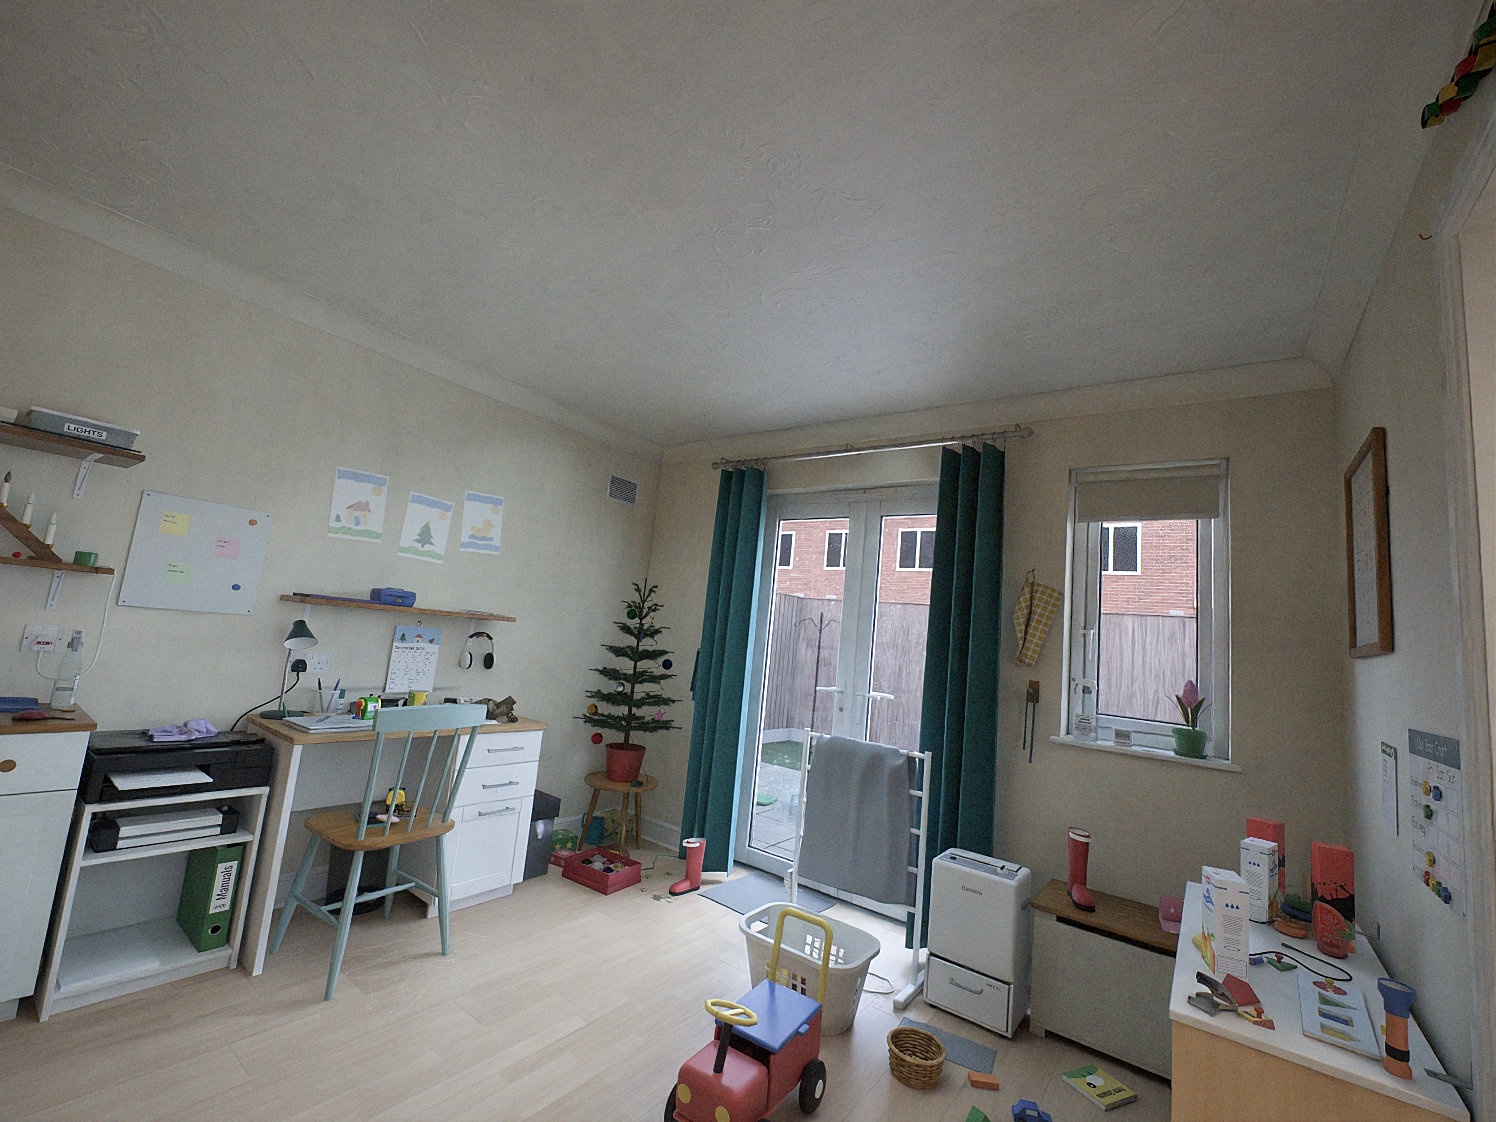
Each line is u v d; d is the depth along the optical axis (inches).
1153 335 84.92
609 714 143.16
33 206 75.87
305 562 99.67
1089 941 80.80
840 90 52.25
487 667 122.79
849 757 101.12
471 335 106.23
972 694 100.74
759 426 137.69
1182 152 54.83
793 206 66.91
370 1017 72.72
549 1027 74.38
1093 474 103.21
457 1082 64.08
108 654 81.57
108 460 78.32
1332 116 49.75
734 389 118.41
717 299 87.13
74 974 69.98
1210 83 48.15
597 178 65.57
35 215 76.12
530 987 82.08
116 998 70.98
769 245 73.99
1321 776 80.70
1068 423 106.40
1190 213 61.95
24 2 50.81
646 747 150.66
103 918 80.26
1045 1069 75.51
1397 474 56.94
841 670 128.50
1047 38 46.05
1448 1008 43.80
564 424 139.37
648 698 140.48
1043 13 44.28
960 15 45.04
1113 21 44.30
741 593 133.31
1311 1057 40.91
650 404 130.80
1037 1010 82.87
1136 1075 75.89
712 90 53.49
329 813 88.54
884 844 94.81
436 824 88.69
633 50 50.44
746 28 47.67
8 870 64.38
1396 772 57.16
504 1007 77.29
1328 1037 42.77
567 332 101.66
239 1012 71.04
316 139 63.68
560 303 92.50
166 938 80.02
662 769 146.56
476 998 78.51
